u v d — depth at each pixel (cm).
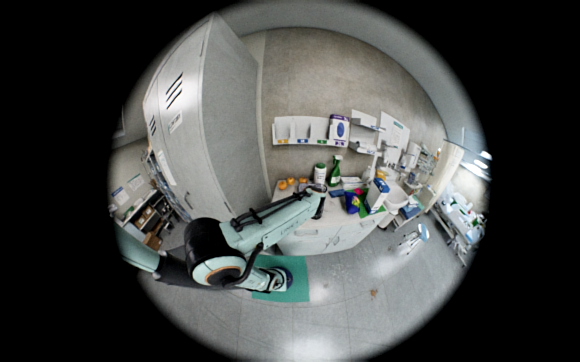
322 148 72.1
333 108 53.3
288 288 29.8
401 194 70.9
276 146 70.8
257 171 70.6
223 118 24.8
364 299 29.8
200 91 8.6
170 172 23.0
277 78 38.7
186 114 11.1
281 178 87.1
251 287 9.9
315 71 35.1
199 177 26.8
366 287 43.2
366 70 25.4
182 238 64.2
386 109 44.0
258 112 54.3
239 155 43.7
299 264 44.5
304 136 66.6
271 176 85.8
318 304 39.2
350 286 52.1
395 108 39.8
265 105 51.7
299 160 77.8
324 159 77.3
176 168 22.4
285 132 64.7
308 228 50.1
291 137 59.6
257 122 58.9
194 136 17.0
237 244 6.4
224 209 37.7
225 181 33.2
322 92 46.3
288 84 42.6
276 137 66.5
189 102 9.0
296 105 53.2
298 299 23.4
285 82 41.4
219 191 31.0
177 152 18.0
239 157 43.9
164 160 17.2
